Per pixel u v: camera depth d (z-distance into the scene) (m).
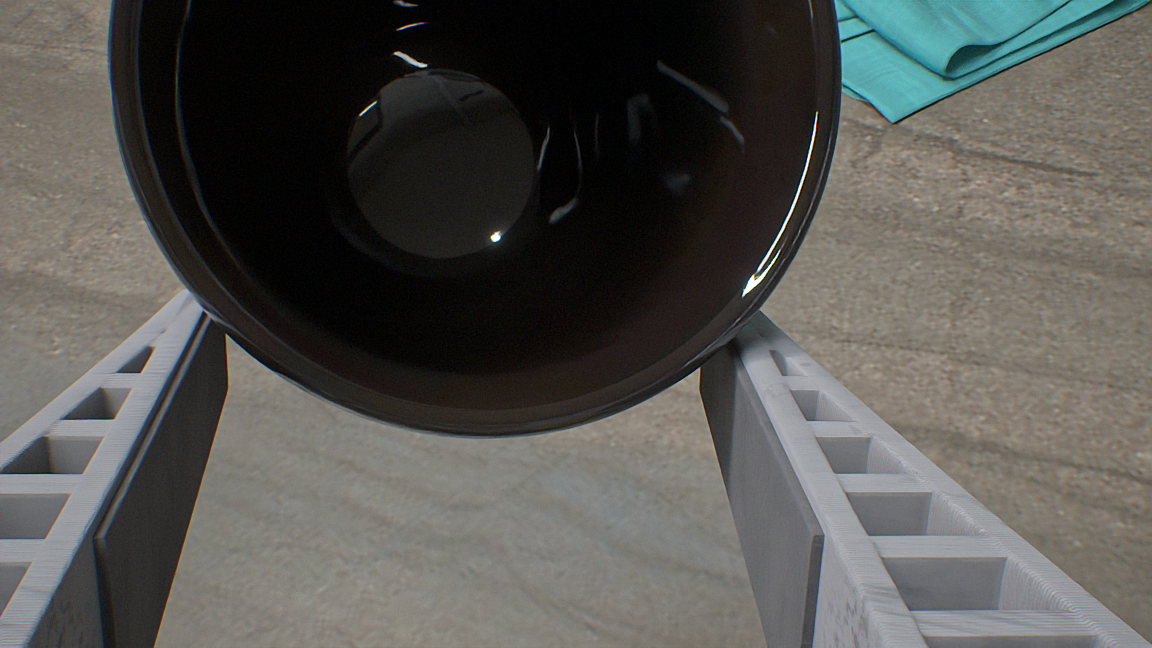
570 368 0.168
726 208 0.179
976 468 0.428
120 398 0.152
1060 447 0.430
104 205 0.552
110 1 0.652
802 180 0.164
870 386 0.454
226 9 0.186
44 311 0.514
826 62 0.165
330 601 0.418
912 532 0.136
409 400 0.157
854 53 0.565
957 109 0.542
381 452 0.455
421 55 0.252
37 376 0.492
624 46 0.228
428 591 0.417
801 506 0.133
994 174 0.516
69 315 0.512
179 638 0.414
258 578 0.426
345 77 0.249
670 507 0.429
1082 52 0.559
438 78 0.254
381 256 0.251
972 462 0.430
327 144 0.250
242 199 0.217
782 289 0.487
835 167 0.527
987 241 0.493
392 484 0.445
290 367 0.155
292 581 0.424
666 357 0.162
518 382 0.166
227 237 0.165
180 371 0.158
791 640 0.136
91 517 0.124
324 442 0.460
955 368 0.455
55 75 0.616
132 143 0.153
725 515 0.425
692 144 0.205
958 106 0.544
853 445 0.146
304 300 0.223
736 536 0.420
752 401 0.156
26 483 0.130
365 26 0.245
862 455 0.147
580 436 0.451
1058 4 0.567
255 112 0.231
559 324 0.228
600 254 0.241
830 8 0.165
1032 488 0.421
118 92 0.153
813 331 0.472
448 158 0.255
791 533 0.136
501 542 0.426
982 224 0.499
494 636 0.404
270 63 0.229
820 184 0.164
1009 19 0.562
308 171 0.248
